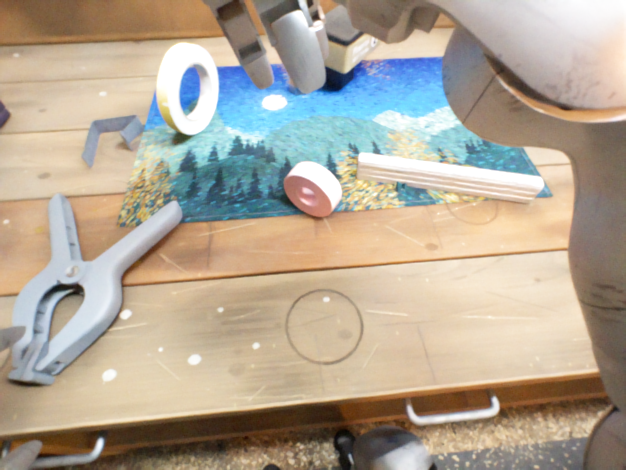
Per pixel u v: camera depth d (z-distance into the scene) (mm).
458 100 137
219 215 447
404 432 516
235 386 333
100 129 529
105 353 349
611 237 110
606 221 113
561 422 1109
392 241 428
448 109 577
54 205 413
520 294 390
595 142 112
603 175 115
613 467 136
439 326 368
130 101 585
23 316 341
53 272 366
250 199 463
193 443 1068
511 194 454
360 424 1100
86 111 569
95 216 447
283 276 400
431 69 645
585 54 90
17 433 311
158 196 464
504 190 450
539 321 372
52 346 324
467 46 112
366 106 580
